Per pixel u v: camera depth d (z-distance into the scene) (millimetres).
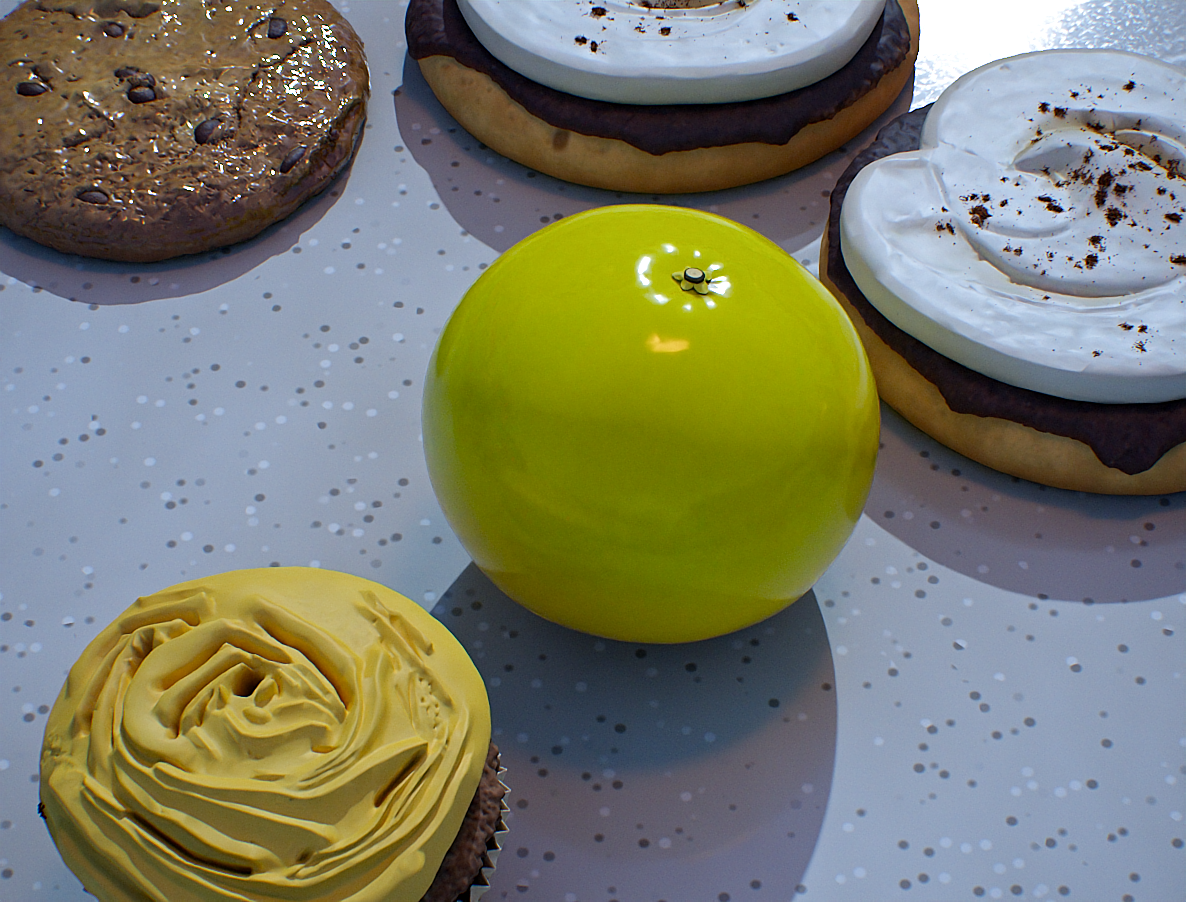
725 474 410
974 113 504
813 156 525
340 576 405
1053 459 469
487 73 527
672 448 408
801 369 418
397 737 383
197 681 385
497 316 422
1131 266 477
